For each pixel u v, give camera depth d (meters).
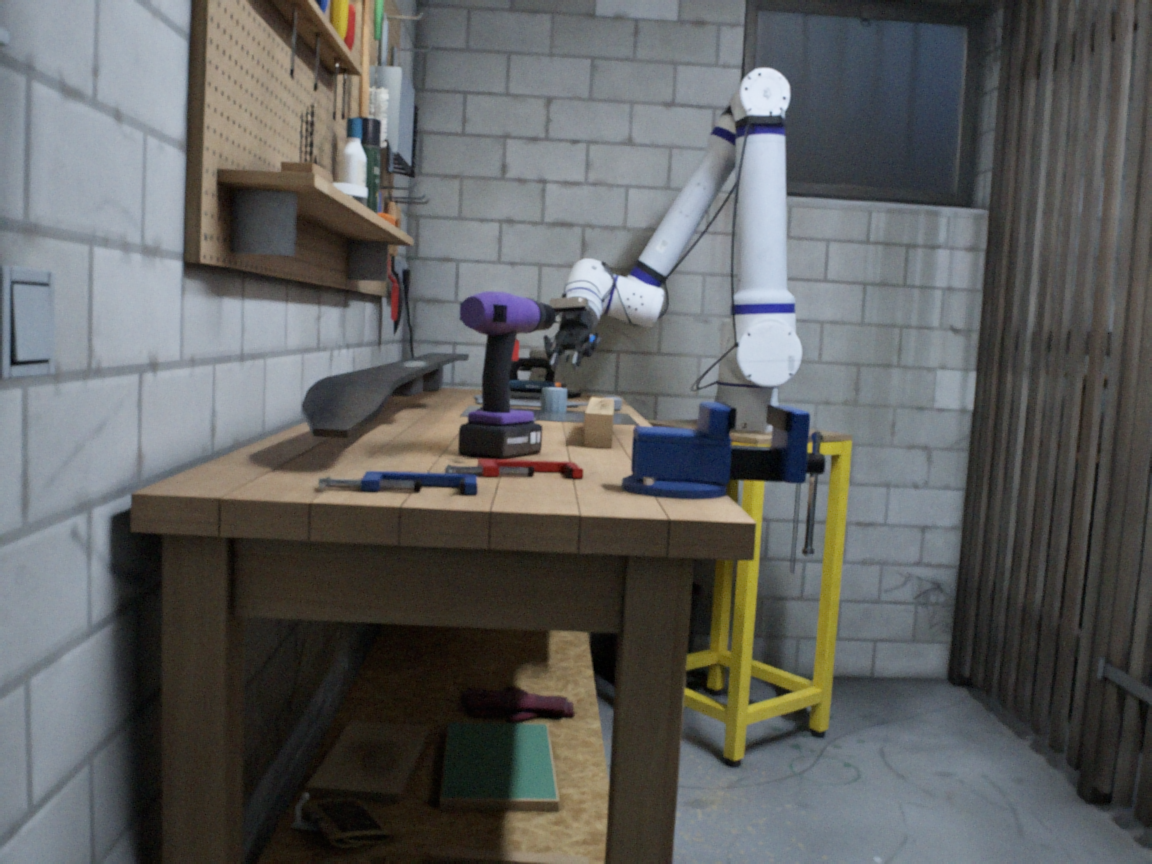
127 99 1.012
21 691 0.853
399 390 1.791
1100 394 2.509
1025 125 2.945
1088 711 2.457
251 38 1.346
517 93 3.088
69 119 0.890
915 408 3.227
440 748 1.960
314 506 1.033
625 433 1.889
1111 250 2.475
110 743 1.047
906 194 3.274
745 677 2.548
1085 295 2.583
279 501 1.031
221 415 1.378
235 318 1.419
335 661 2.284
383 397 1.301
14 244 0.807
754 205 2.462
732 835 2.212
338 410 1.256
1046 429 2.749
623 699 1.111
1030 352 2.894
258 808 1.658
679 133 3.117
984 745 2.781
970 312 3.203
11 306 0.717
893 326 3.199
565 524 1.044
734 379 2.681
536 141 3.104
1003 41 3.108
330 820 1.593
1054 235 2.765
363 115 1.992
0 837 0.823
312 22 1.526
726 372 2.699
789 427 1.184
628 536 1.047
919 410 3.228
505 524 1.041
